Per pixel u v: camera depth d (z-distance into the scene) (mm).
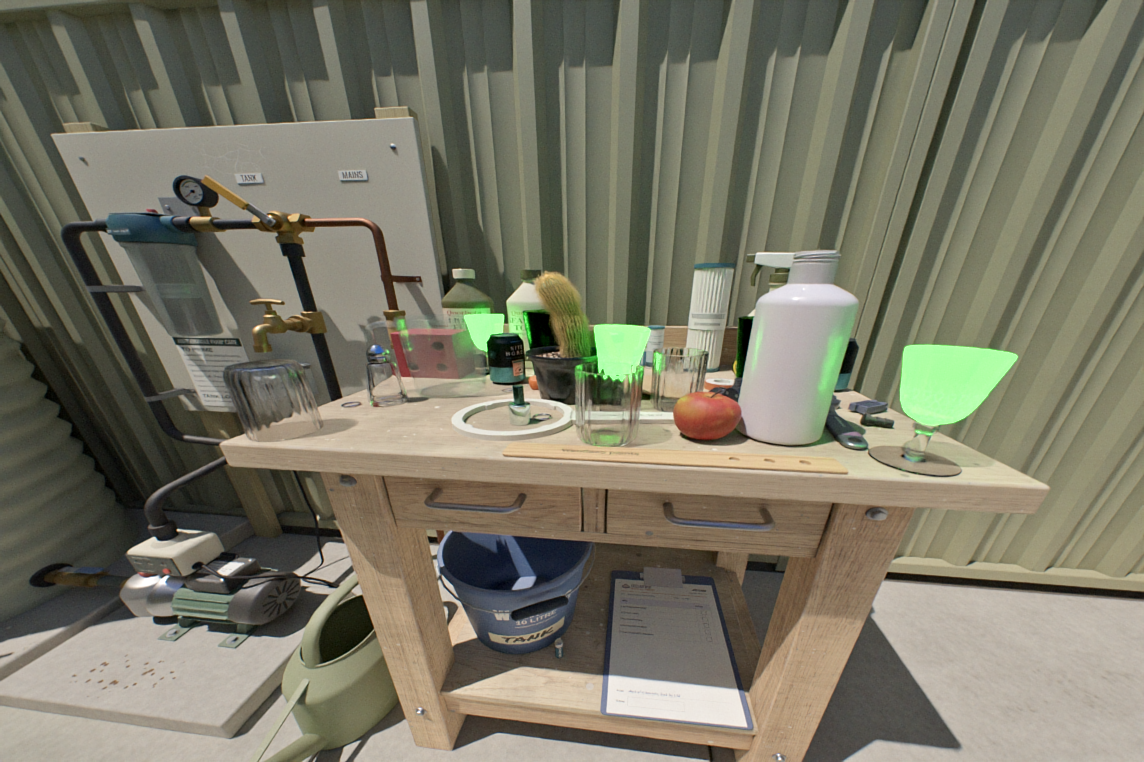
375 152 765
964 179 746
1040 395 880
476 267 920
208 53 799
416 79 778
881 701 795
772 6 676
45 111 883
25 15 794
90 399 1184
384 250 767
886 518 396
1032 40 657
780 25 682
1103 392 879
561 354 533
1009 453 945
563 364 485
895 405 945
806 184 771
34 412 964
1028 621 988
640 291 900
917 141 702
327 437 407
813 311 329
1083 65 653
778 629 536
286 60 789
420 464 373
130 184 846
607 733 736
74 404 1237
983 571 1080
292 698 644
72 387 1173
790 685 522
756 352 374
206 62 806
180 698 751
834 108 705
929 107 681
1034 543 1053
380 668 729
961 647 916
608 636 741
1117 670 862
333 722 684
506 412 490
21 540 923
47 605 949
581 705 623
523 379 638
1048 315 827
